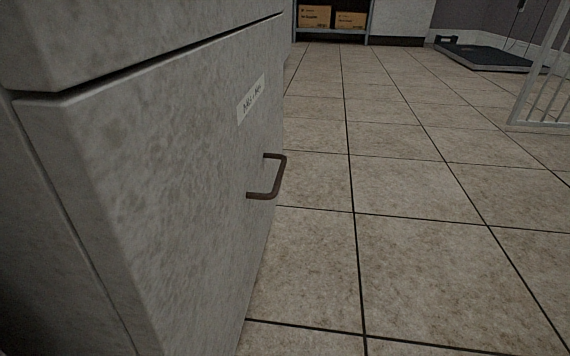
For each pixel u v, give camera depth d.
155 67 0.133
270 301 0.510
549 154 1.006
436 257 0.602
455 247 0.627
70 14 0.087
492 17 2.921
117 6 0.106
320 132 1.127
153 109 0.134
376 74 1.948
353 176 0.862
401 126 1.193
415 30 2.860
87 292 0.139
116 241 0.118
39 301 0.150
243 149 0.295
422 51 2.765
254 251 0.399
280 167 0.370
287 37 1.782
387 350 0.444
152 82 0.131
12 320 0.165
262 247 0.460
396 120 1.248
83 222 0.114
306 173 0.871
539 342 0.458
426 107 1.399
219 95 0.215
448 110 1.368
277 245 0.623
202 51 0.180
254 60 0.308
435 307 0.506
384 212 0.723
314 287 0.536
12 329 0.172
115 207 0.114
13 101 0.089
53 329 0.165
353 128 1.167
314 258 0.594
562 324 0.484
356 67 2.119
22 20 0.075
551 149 1.039
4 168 0.102
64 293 0.142
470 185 0.833
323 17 2.934
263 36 0.339
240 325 0.353
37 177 0.102
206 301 0.227
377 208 0.736
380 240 0.641
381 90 1.630
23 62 0.081
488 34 2.959
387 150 1.008
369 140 1.074
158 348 0.163
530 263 0.593
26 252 0.128
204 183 0.202
